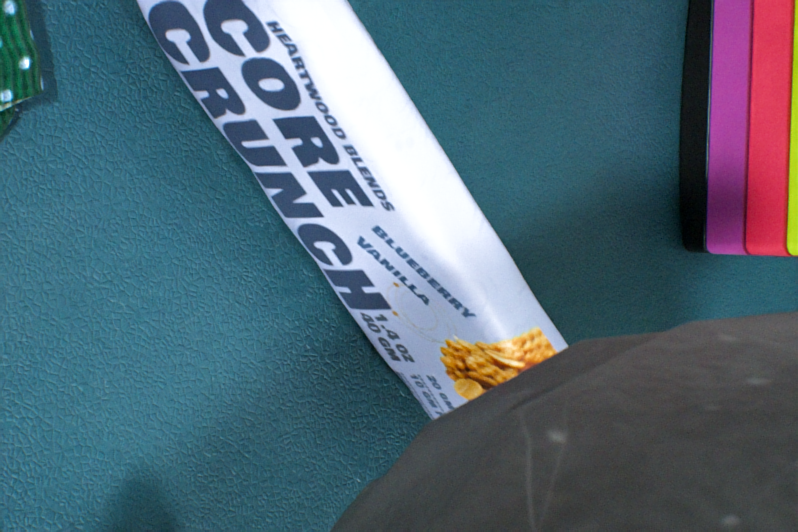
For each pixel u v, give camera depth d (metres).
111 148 0.326
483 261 0.322
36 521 0.317
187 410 0.340
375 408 0.376
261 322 0.353
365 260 0.334
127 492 0.331
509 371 0.333
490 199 0.400
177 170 0.337
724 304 0.465
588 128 0.424
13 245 0.312
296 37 0.294
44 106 0.316
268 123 0.317
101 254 0.325
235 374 0.349
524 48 0.407
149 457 0.334
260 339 0.353
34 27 0.314
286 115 0.311
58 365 0.319
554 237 0.416
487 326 0.326
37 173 0.315
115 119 0.327
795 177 0.421
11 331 0.312
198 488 0.343
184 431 0.340
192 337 0.341
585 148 0.423
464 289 0.321
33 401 0.316
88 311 0.324
